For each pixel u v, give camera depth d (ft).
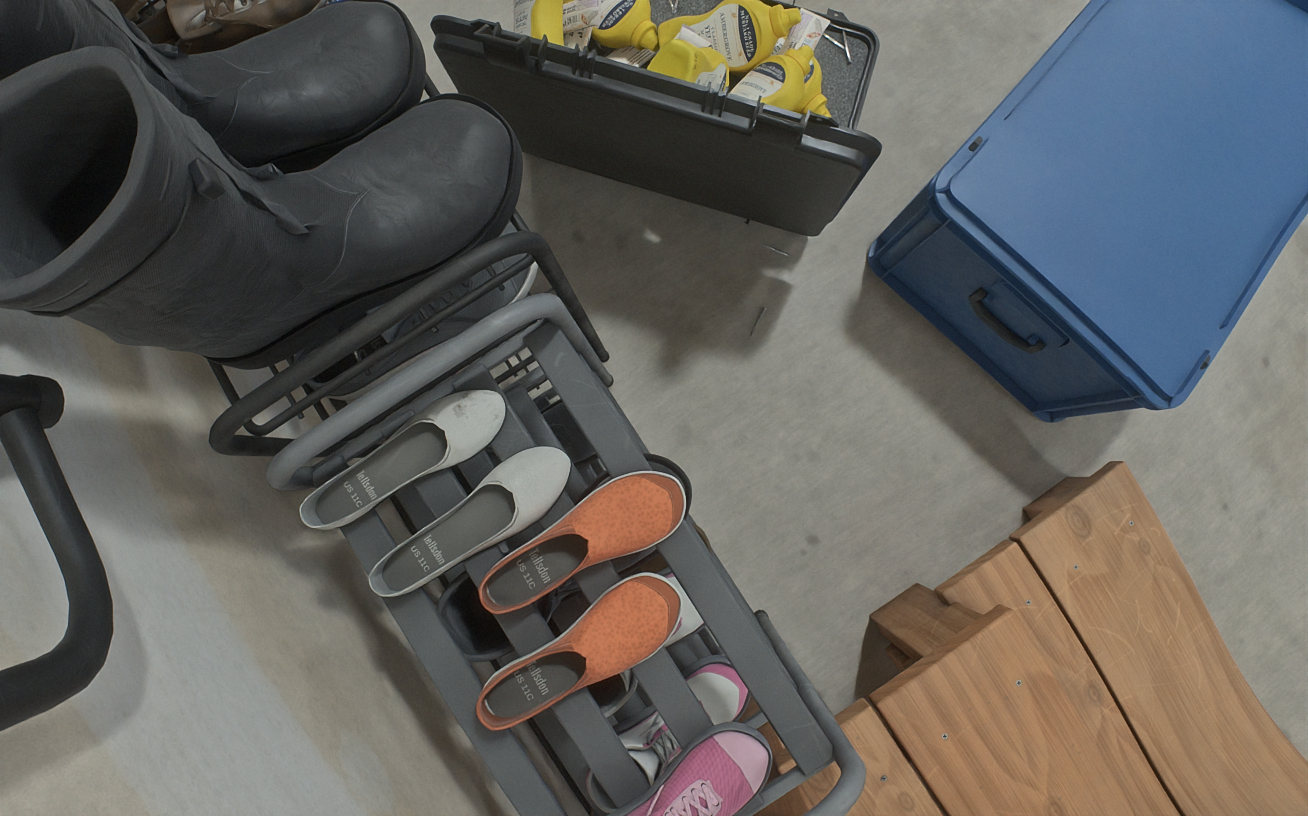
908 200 4.086
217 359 1.913
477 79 2.891
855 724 2.749
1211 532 3.888
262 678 2.012
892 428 3.963
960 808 2.708
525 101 2.963
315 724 2.108
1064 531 3.359
